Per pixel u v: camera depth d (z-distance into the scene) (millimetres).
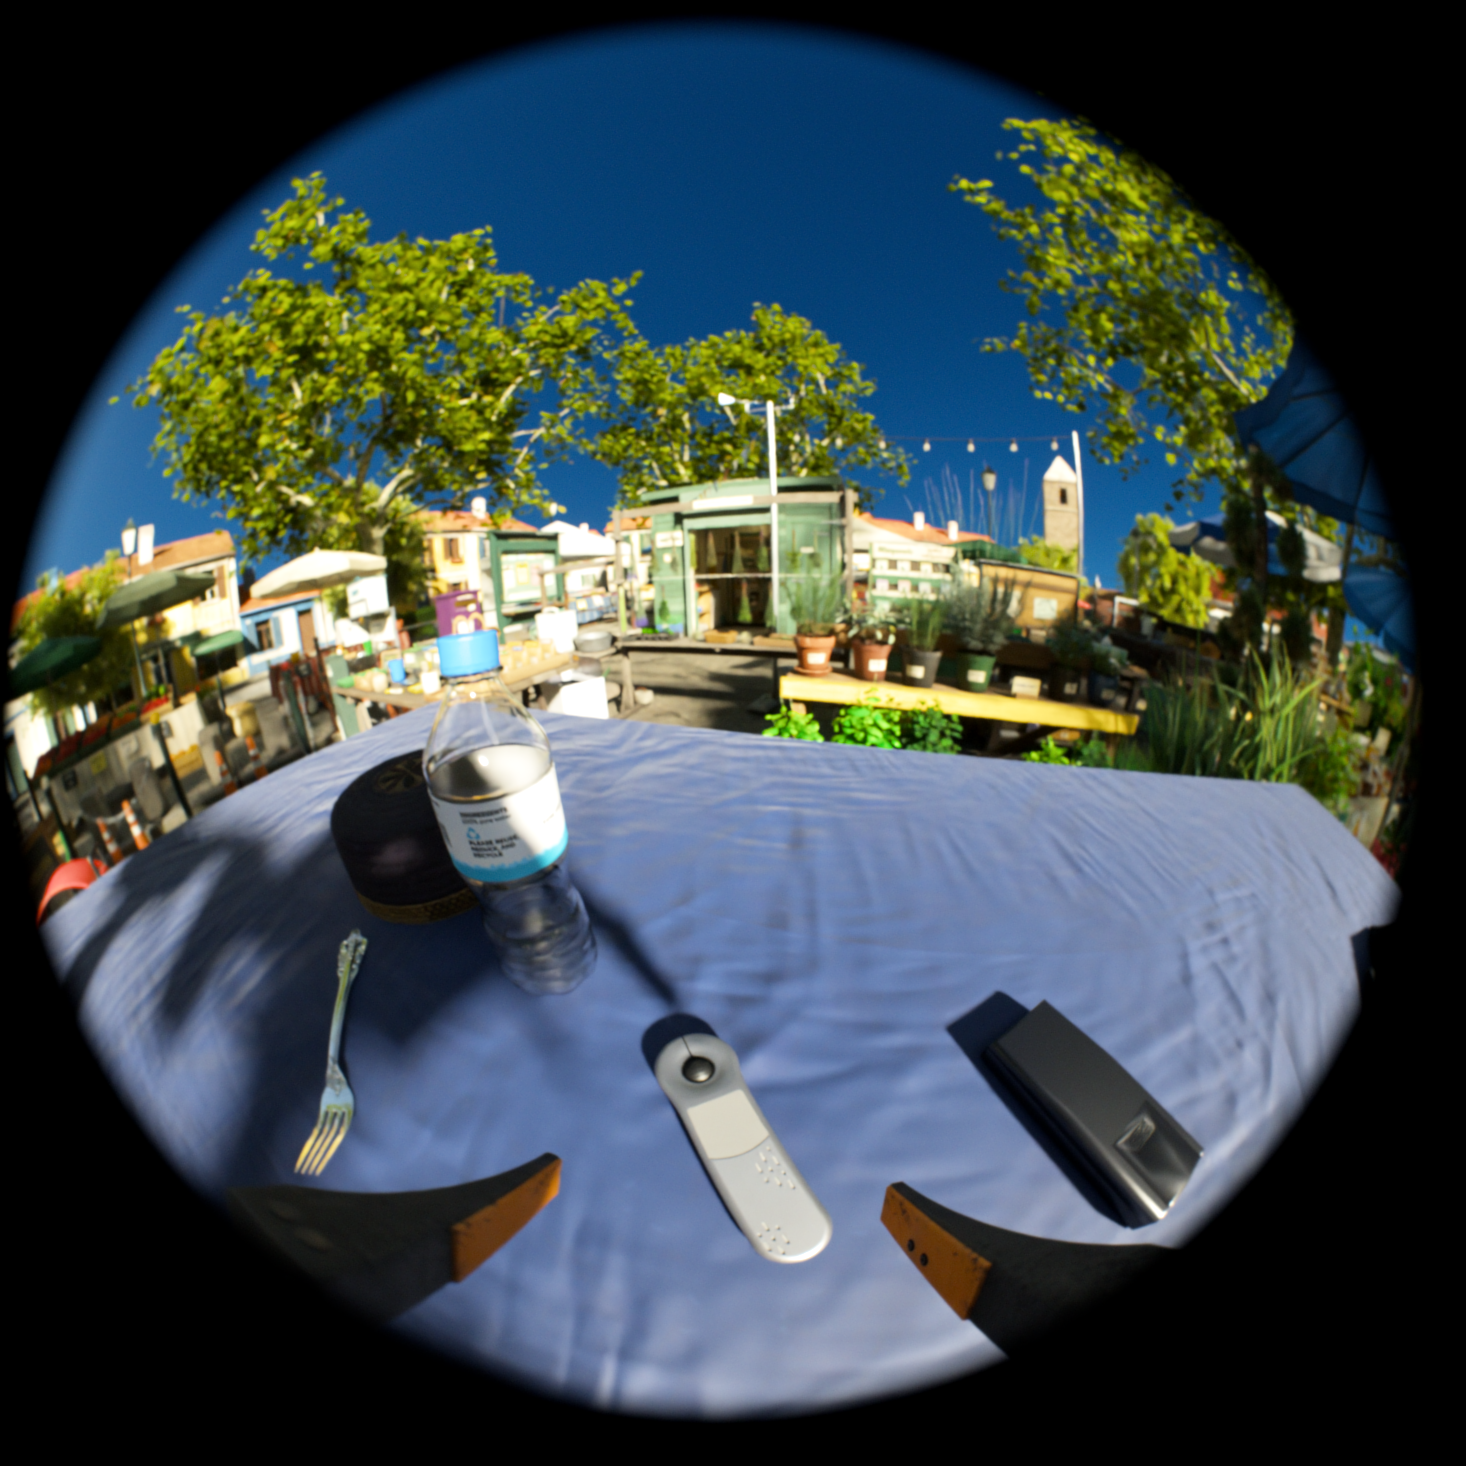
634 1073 146
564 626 3168
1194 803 264
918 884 266
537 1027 165
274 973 131
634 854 321
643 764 483
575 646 3335
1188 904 152
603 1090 134
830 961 212
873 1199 73
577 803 398
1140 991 117
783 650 2579
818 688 1149
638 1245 58
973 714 998
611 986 198
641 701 3499
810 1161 97
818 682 1143
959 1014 158
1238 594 489
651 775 456
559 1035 163
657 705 3581
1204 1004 74
